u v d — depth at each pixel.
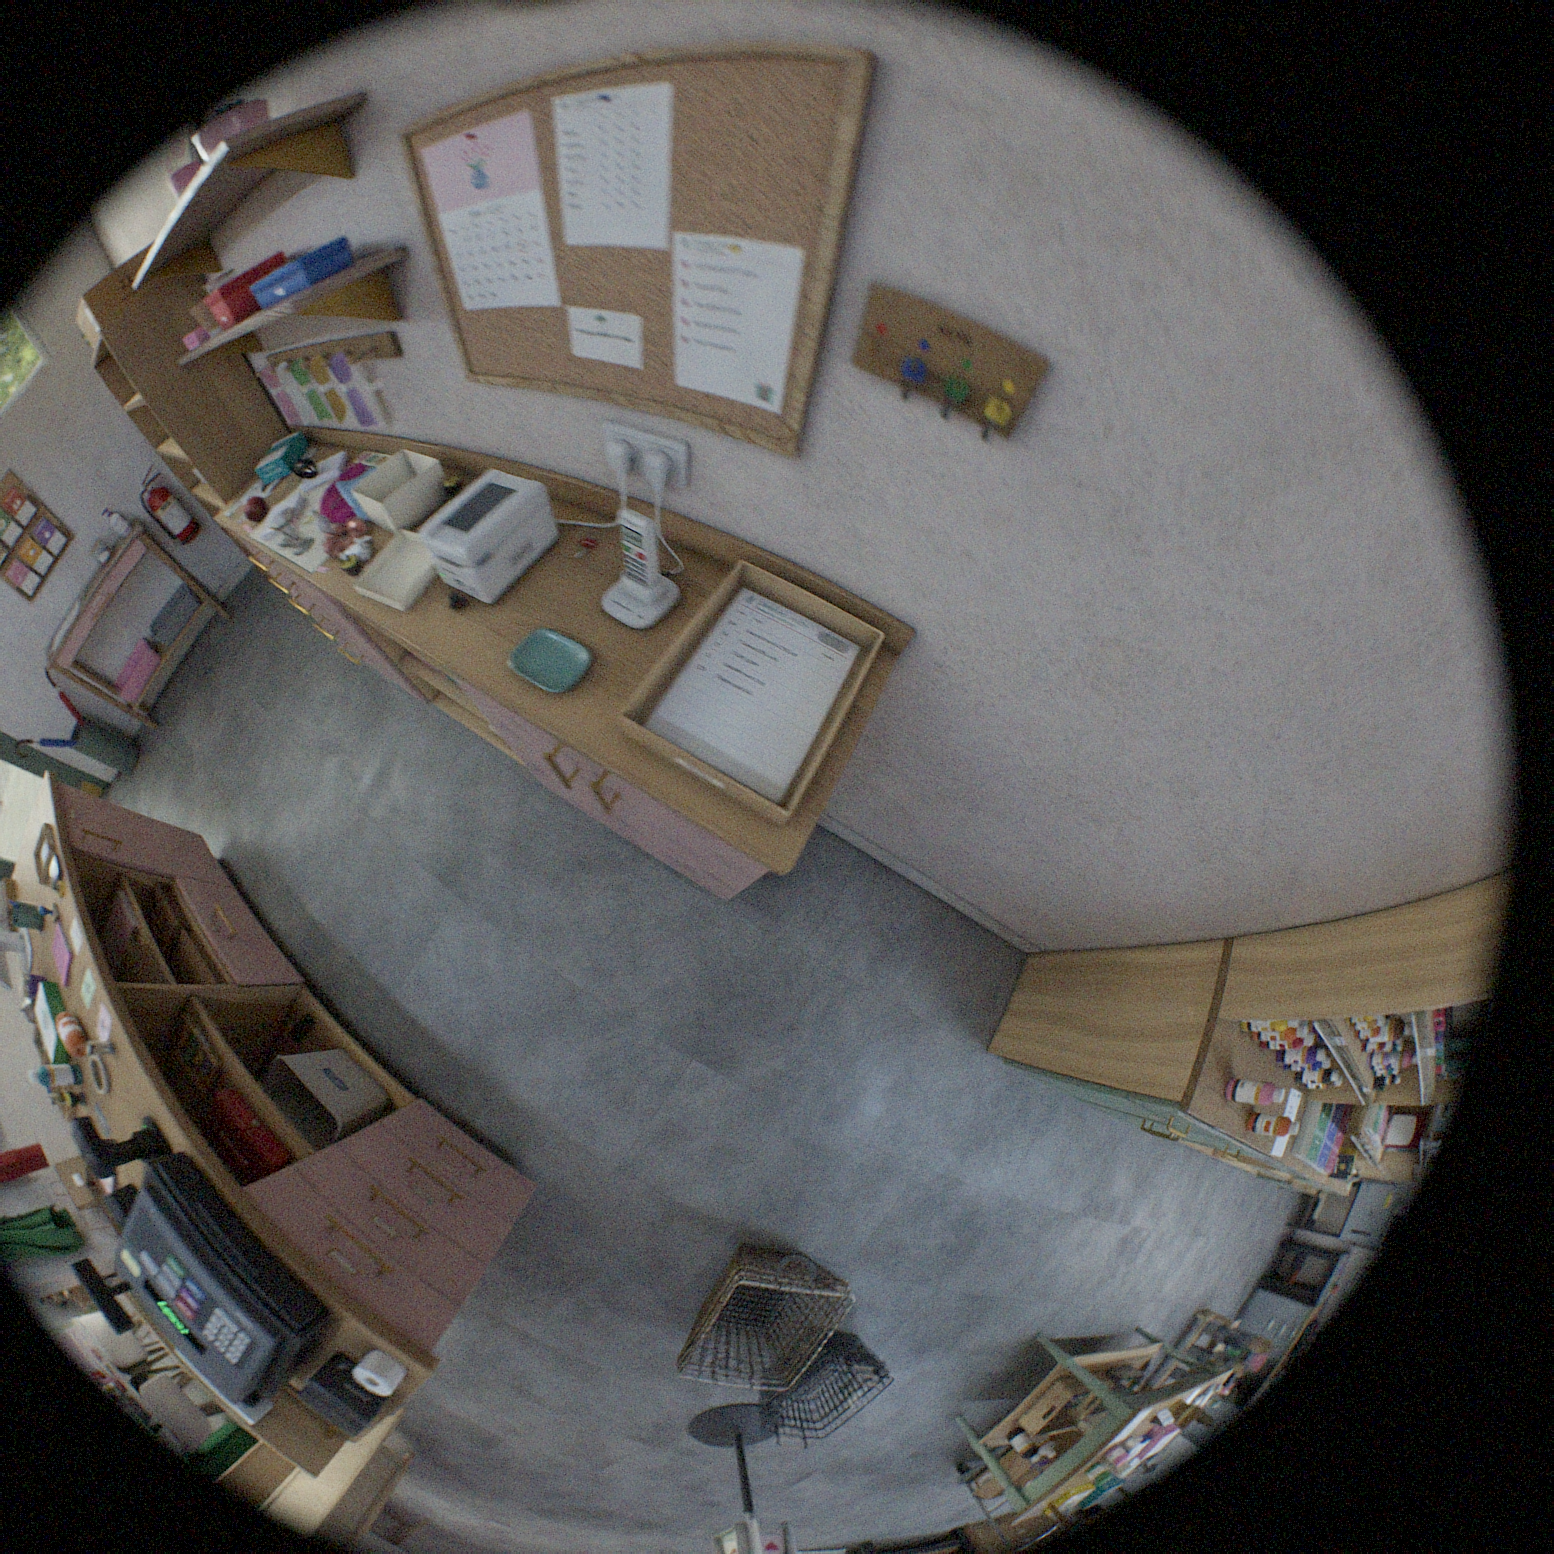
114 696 1.401
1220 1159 0.899
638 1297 1.022
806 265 0.261
